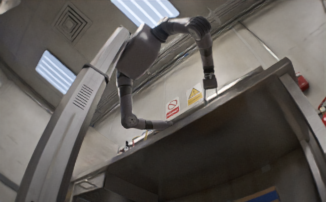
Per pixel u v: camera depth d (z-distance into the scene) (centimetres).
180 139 78.8
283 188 80.4
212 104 69.2
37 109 319.0
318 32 118.6
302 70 115.8
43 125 315.9
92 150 197.8
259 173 98.0
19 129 261.8
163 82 269.3
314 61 110.1
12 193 187.3
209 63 96.9
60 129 39.8
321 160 71.7
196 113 72.5
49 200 27.3
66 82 306.0
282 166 89.5
